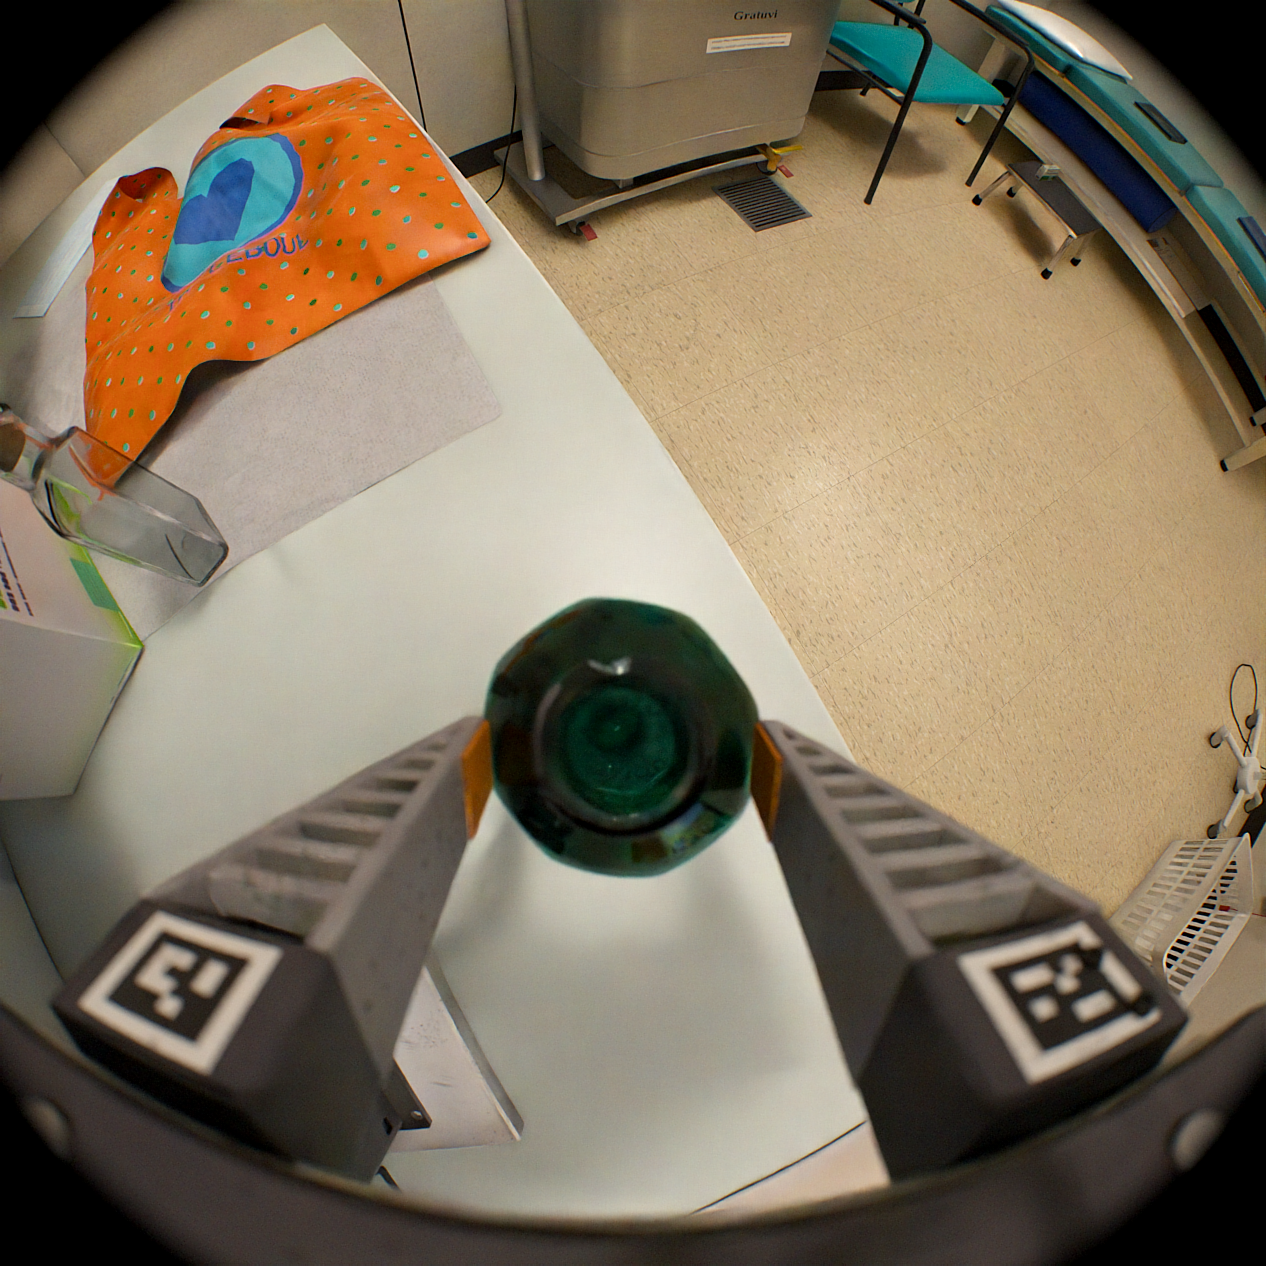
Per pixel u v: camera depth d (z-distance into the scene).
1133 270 1.416
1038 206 1.418
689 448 1.224
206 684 0.244
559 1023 0.230
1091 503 1.252
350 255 0.262
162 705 0.241
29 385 0.263
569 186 1.321
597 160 1.040
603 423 0.265
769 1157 0.220
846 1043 0.061
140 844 0.231
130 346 0.238
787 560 1.199
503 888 0.238
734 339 1.264
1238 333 1.258
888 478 1.232
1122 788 1.157
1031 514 1.237
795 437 1.235
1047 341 1.317
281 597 0.250
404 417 0.262
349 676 0.247
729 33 0.732
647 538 0.258
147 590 0.247
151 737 0.239
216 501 0.254
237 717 0.242
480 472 0.260
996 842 1.134
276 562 0.252
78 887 0.223
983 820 1.140
